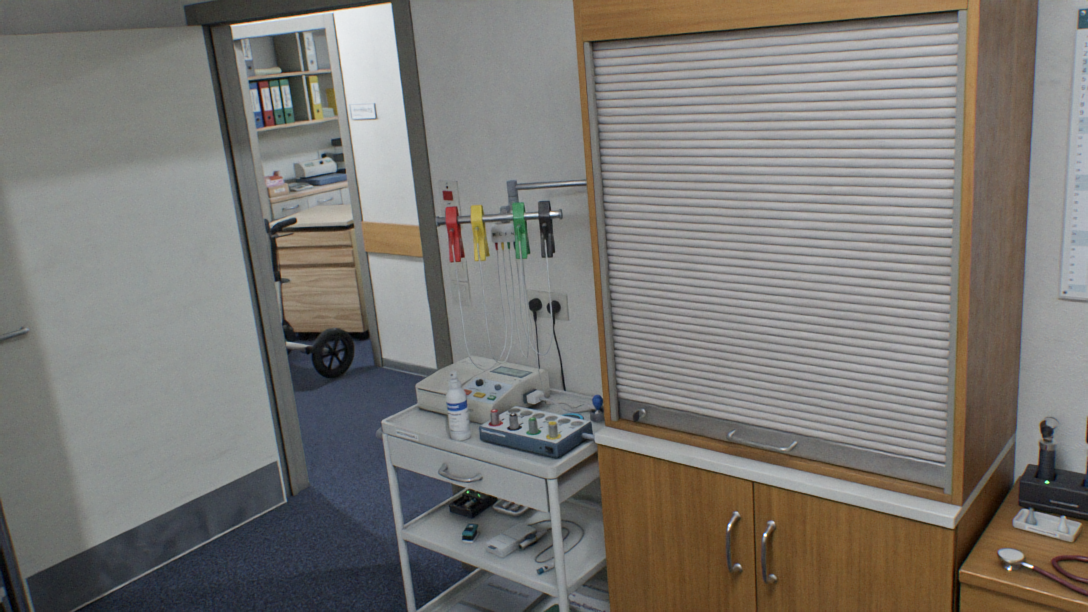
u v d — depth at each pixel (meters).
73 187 3.206
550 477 2.302
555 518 2.329
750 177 1.884
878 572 1.869
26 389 3.151
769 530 1.983
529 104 2.672
